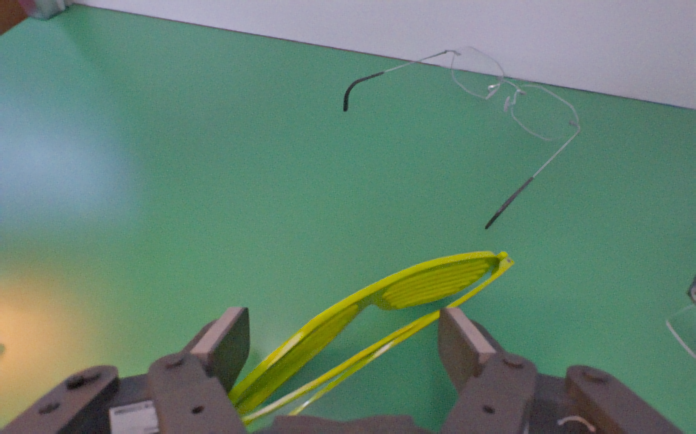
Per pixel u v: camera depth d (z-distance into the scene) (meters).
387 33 0.318
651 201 0.257
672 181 0.275
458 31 0.311
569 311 0.192
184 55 0.294
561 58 0.323
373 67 0.322
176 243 0.186
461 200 0.233
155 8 0.319
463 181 0.244
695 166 0.292
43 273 0.167
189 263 0.180
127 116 0.240
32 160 0.207
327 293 0.180
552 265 0.209
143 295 0.167
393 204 0.223
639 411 0.073
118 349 0.151
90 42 0.288
